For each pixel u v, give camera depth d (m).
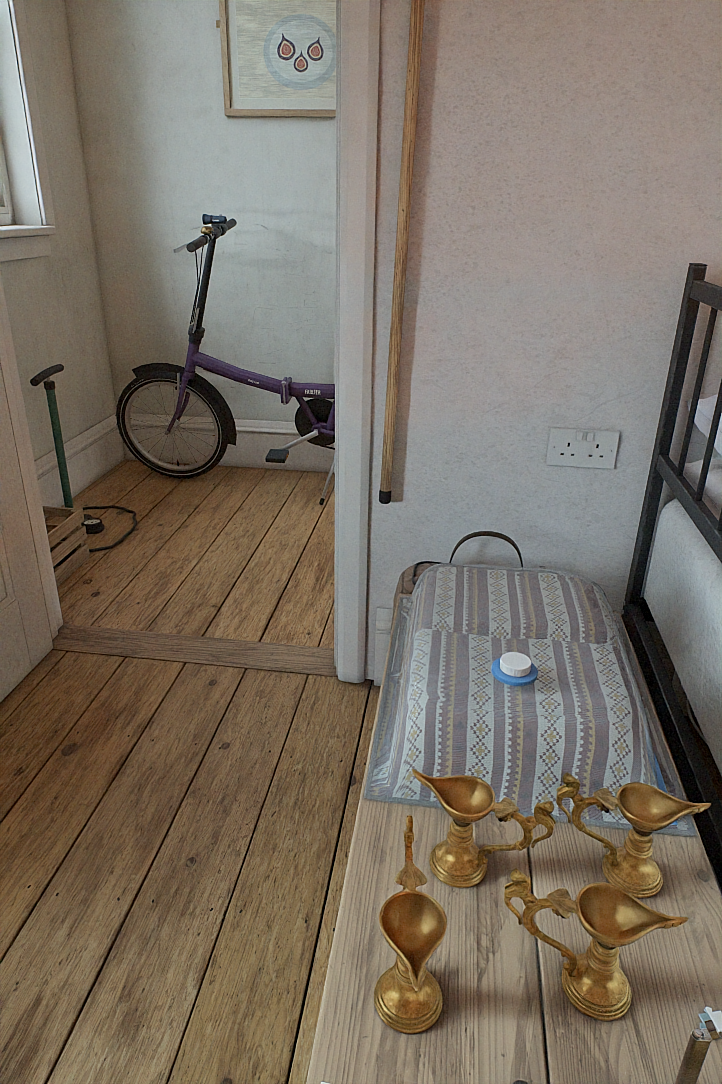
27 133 2.571
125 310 3.191
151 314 3.183
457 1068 0.632
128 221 3.035
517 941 0.742
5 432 1.719
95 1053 1.069
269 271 3.042
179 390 2.976
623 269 1.431
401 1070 0.630
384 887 0.797
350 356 1.552
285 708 1.799
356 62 1.330
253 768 1.608
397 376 1.537
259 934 1.246
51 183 2.739
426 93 1.353
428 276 1.485
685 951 0.736
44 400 2.798
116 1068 1.051
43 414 2.798
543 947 0.737
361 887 0.797
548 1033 0.661
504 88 1.334
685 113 1.313
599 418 1.556
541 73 1.317
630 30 1.274
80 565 2.465
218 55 2.744
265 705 1.808
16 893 1.310
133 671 1.926
